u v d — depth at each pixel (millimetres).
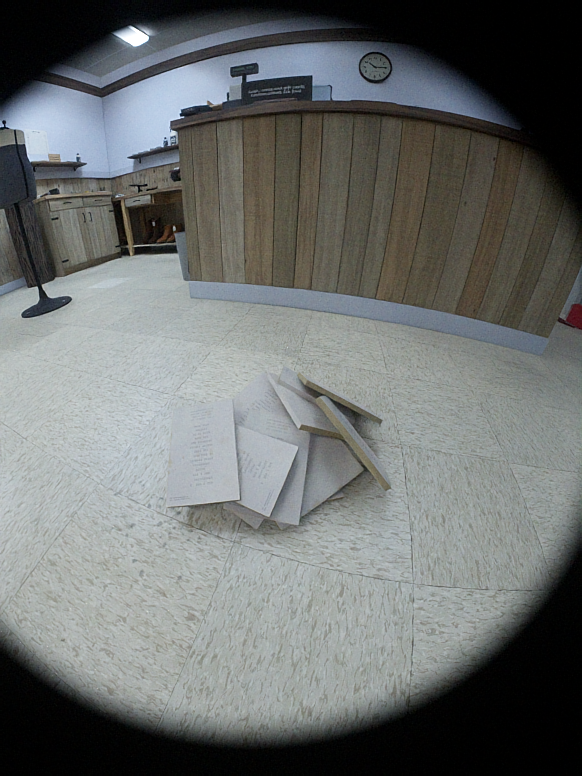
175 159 2580
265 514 355
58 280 2227
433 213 797
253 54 1659
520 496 378
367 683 195
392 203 837
